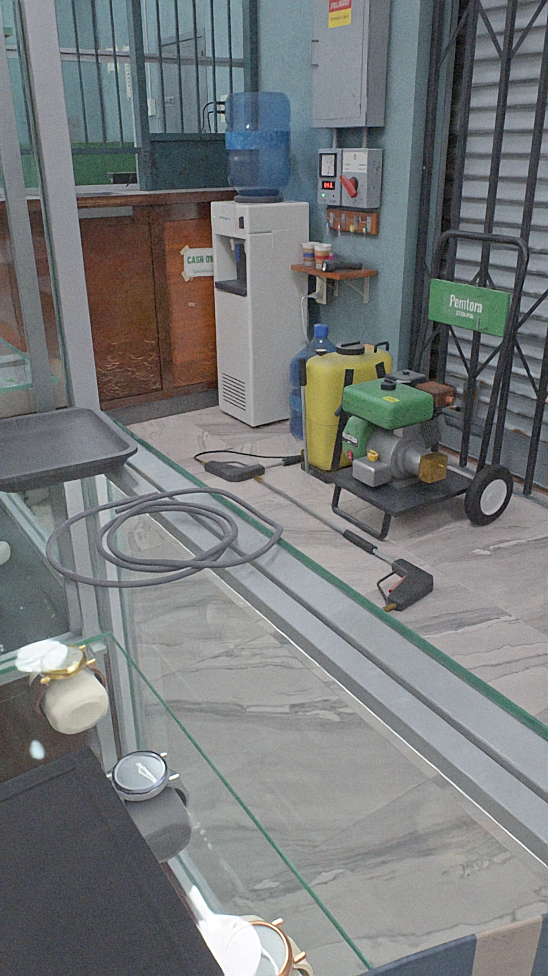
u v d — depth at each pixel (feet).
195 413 11.696
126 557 1.472
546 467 8.992
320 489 9.096
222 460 9.951
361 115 8.845
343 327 10.589
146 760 1.739
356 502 8.760
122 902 0.809
